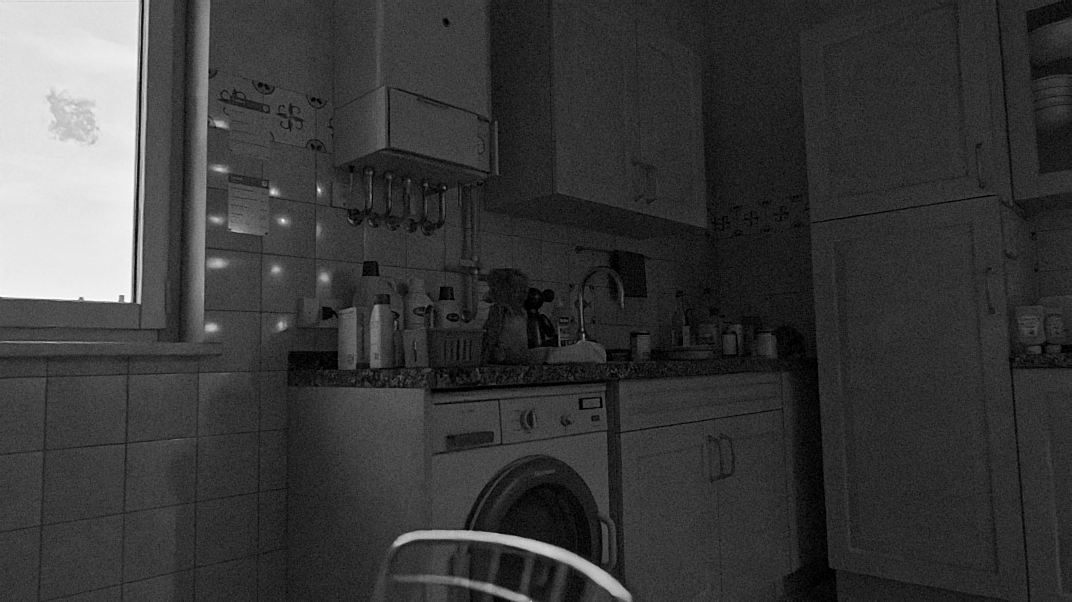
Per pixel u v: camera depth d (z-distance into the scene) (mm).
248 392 1749
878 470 2418
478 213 2358
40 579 1416
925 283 2345
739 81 3491
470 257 2262
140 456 1563
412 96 1866
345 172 1997
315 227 1918
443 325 2084
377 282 1895
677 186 2665
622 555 1865
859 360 2478
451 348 1653
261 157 1818
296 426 1781
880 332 2435
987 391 2208
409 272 2133
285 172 1864
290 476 1790
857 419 2474
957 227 2294
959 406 2260
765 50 3404
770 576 2445
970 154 2271
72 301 1594
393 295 1921
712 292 3454
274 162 1844
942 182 2323
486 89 2068
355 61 1911
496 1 2385
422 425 1428
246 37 1815
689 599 2078
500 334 1670
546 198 2217
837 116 2571
